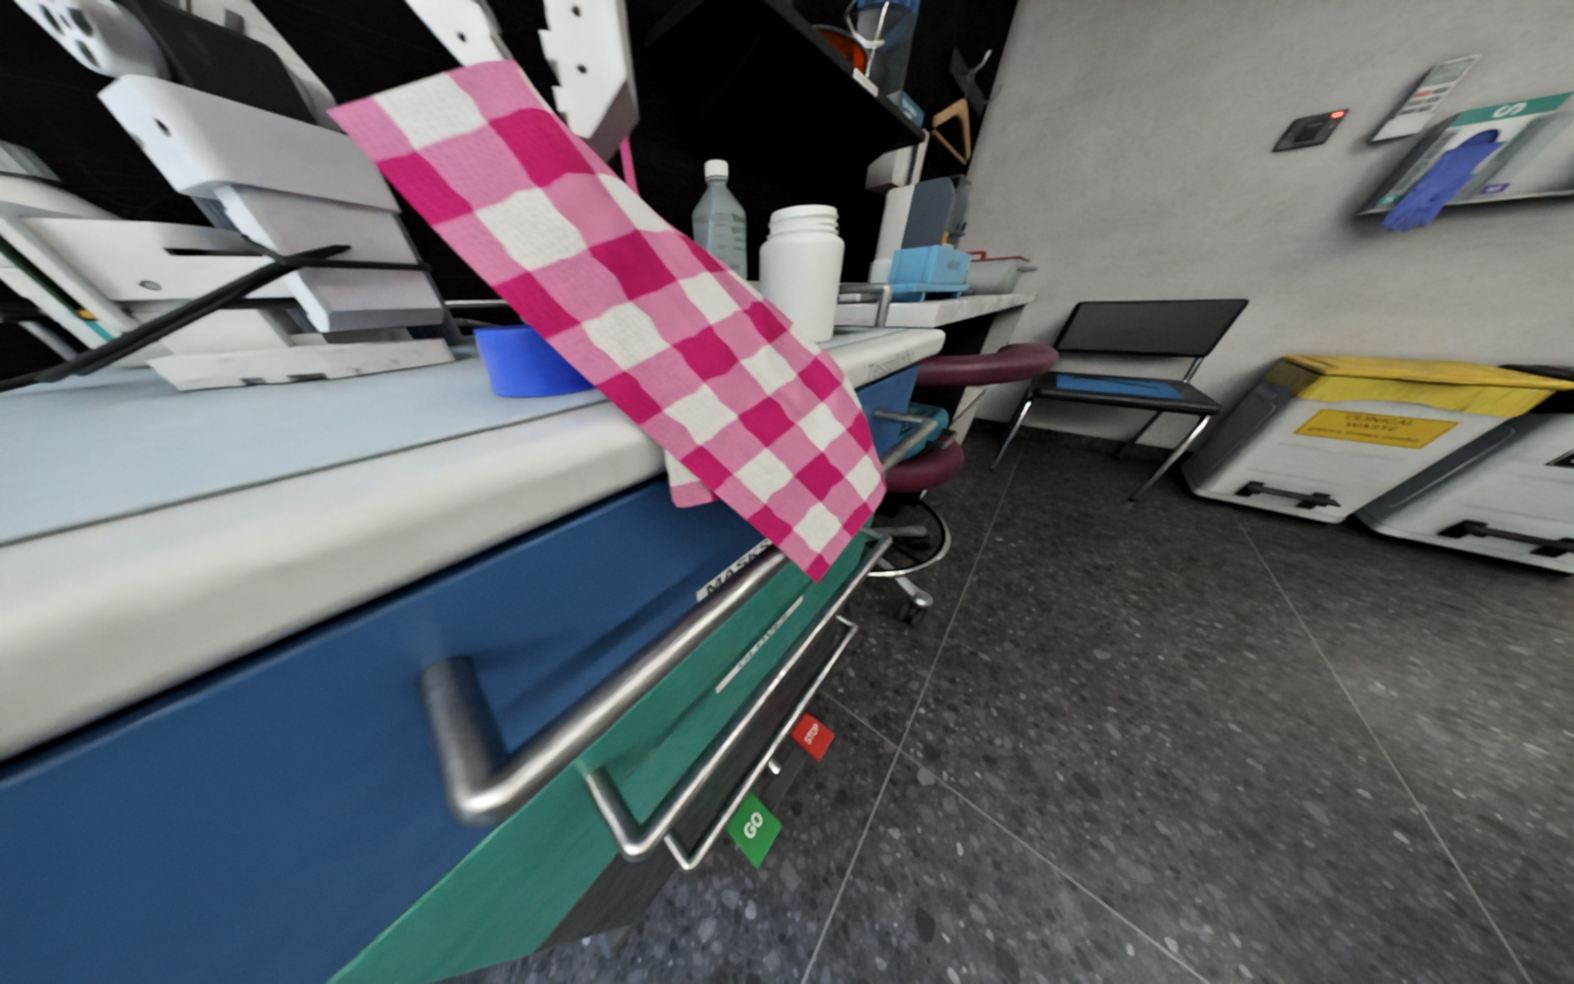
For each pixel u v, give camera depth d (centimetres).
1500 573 88.5
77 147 24.3
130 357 19.5
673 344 9.2
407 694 7.6
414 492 6.0
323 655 6.2
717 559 15.7
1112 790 52.8
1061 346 141.3
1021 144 130.4
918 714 63.2
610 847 20.5
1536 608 79.0
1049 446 168.5
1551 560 86.0
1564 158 79.1
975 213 147.9
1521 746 56.1
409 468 6.6
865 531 30.2
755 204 69.8
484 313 44.9
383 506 5.7
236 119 10.7
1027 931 41.4
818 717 63.2
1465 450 90.8
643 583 12.3
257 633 5.1
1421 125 85.5
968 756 57.2
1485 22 77.9
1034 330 154.1
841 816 51.1
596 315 8.2
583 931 23.1
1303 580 88.5
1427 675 66.5
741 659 24.4
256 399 11.7
